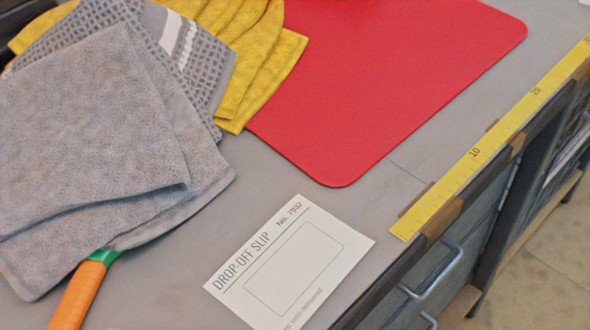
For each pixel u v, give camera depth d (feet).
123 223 1.320
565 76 1.701
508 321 4.159
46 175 1.347
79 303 1.245
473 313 4.090
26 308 1.296
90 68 1.429
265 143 1.587
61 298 1.308
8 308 1.298
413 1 1.960
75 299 1.249
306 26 1.897
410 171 1.500
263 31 1.743
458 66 1.735
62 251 1.284
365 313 1.323
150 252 1.376
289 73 1.749
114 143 1.372
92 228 1.300
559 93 1.663
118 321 1.265
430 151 1.541
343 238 1.371
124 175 1.328
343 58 1.783
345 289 1.290
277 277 1.310
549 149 2.691
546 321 4.147
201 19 1.715
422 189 1.460
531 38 1.827
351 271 1.318
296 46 1.771
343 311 1.257
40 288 1.277
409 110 1.624
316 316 1.251
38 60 1.498
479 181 1.473
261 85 1.695
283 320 1.242
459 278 3.475
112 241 1.314
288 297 1.276
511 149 1.540
